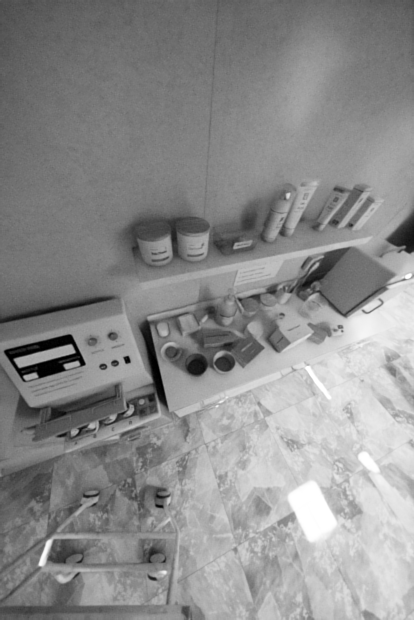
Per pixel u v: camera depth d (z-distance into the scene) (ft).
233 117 1.343
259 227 2.285
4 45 0.856
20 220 1.416
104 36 0.920
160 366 2.672
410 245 4.286
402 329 6.945
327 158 1.845
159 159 1.397
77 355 1.957
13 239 1.503
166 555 3.444
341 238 2.195
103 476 4.079
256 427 4.779
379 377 5.748
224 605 3.142
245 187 1.805
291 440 4.636
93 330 1.934
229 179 1.691
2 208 1.323
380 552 3.574
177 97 1.170
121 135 1.225
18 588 2.396
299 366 4.180
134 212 1.648
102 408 2.075
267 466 4.303
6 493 3.855
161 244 1.546
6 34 0.837
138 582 3.248
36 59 0.910
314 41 1.172
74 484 3.981
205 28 0.999
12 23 0.822
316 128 1.588
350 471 4.310
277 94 1.321
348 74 1.363
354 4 1.104
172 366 2.679
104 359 2.061
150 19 0.925
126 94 1.092
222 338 2.816
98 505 3.803
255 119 1.395
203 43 1.037
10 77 0.925
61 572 2.828
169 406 2.354
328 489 4.101
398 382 5.675
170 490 3.986
